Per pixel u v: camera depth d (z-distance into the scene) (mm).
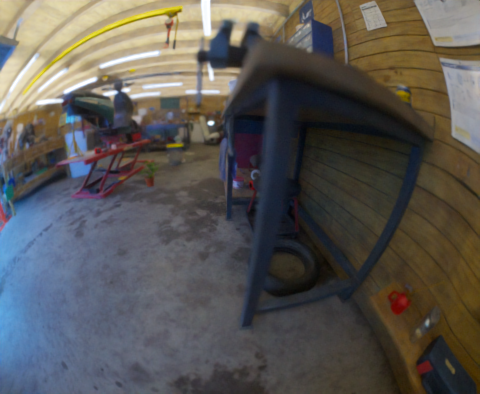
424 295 207
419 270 283
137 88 4259
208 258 900
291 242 924
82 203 1310
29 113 1330
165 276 739
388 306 301
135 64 2259
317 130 993
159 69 2846
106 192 1514
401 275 366
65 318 282
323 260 891
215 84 4655
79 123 4224
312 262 763
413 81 254
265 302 490
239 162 2254
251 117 1000
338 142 797
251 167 2308
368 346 319
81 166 2086
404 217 406
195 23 1342
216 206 1509
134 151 4490
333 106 220
